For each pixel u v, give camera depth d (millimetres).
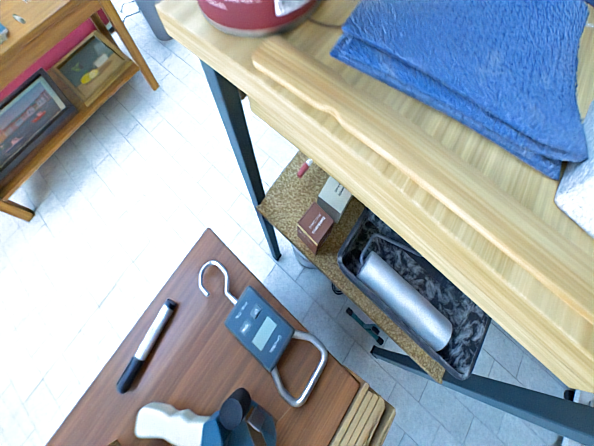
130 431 308
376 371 773
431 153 123
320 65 141
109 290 844
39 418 719
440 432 718
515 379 759
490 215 113
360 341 800
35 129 866
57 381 753
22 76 1051
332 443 300
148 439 305
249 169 366
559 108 126
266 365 312
